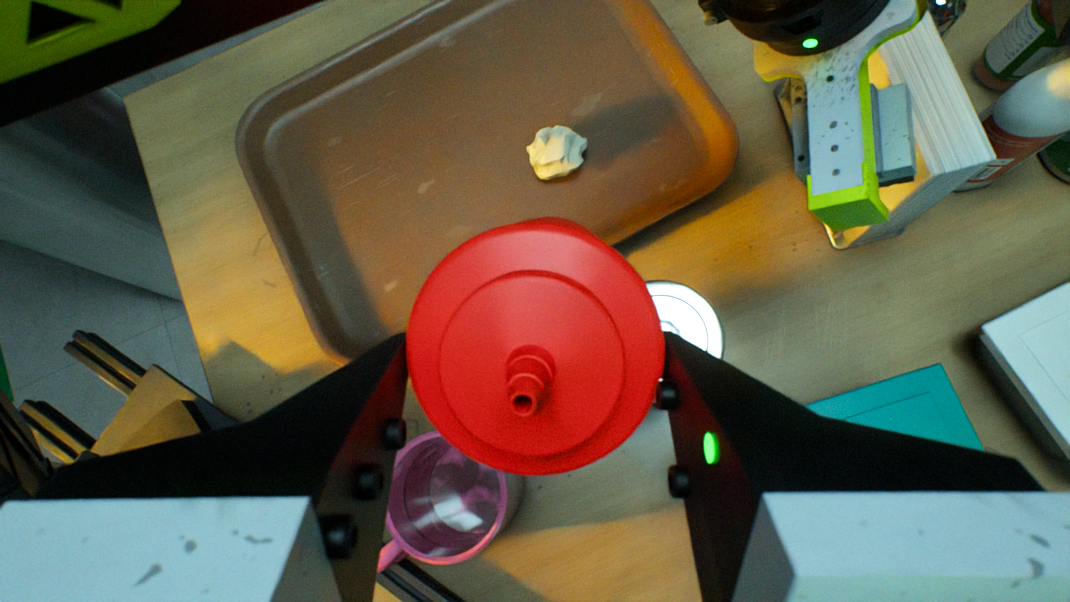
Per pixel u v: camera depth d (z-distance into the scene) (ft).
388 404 0.377
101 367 1.649
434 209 1.695
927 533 0.228
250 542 0.229
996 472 0.263
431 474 1.527
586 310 0.371
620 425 0.419
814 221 1.574
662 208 1.559
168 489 0.261
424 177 1.720
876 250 1.540
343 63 1.778
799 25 0.742
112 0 0.302
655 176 1.639
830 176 0.774
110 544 0.229
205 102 1.877
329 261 1.699
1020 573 0.214
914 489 0.256
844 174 0.763
